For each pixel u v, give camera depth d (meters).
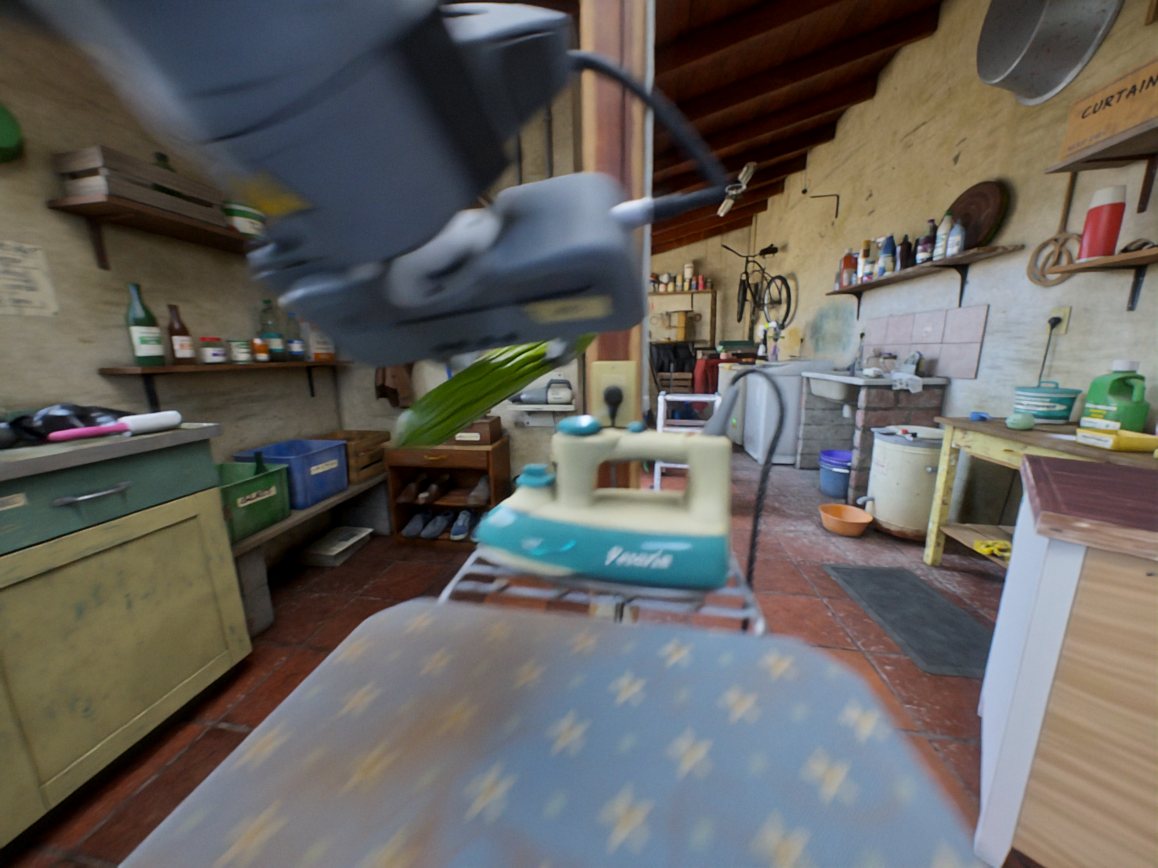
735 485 2.922
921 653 1.288
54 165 1.165
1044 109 1.708
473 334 0.218
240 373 1.738
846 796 0.175
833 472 2.601
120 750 0.925
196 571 1.089
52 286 1.174
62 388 1.197
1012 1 1.649
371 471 2.080
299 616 1.547
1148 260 1.297
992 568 1.768
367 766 0.193
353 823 0.169
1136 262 1.326
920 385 2.214
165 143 1.453
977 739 1.008
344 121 0.098
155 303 1.427
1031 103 1.757
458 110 0.114
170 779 0.955
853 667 1.241
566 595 0.337
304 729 0.213
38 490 0.794
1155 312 1.339
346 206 0.115
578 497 0.358
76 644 0.855
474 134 0.121
